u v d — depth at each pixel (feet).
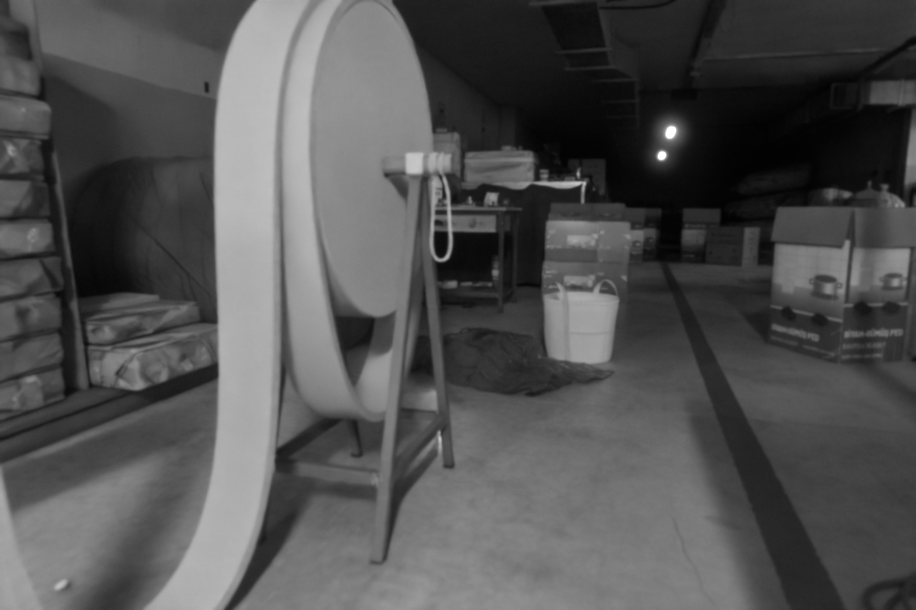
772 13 21.691
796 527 4.822
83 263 10.231
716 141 61.236
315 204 3.792
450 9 21.502
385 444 4.399
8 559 2.535
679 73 31.213
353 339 11.011
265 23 3.868
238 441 3.901
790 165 46.683
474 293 14.877
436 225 14.905
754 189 47.436
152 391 7.738
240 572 3.681
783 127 41.570
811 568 4.268
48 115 6.310
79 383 7.151
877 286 9.960
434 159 4.630
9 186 5.963
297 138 3.702
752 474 5.791
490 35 24.665
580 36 19.851
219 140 3.770
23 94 6.146
